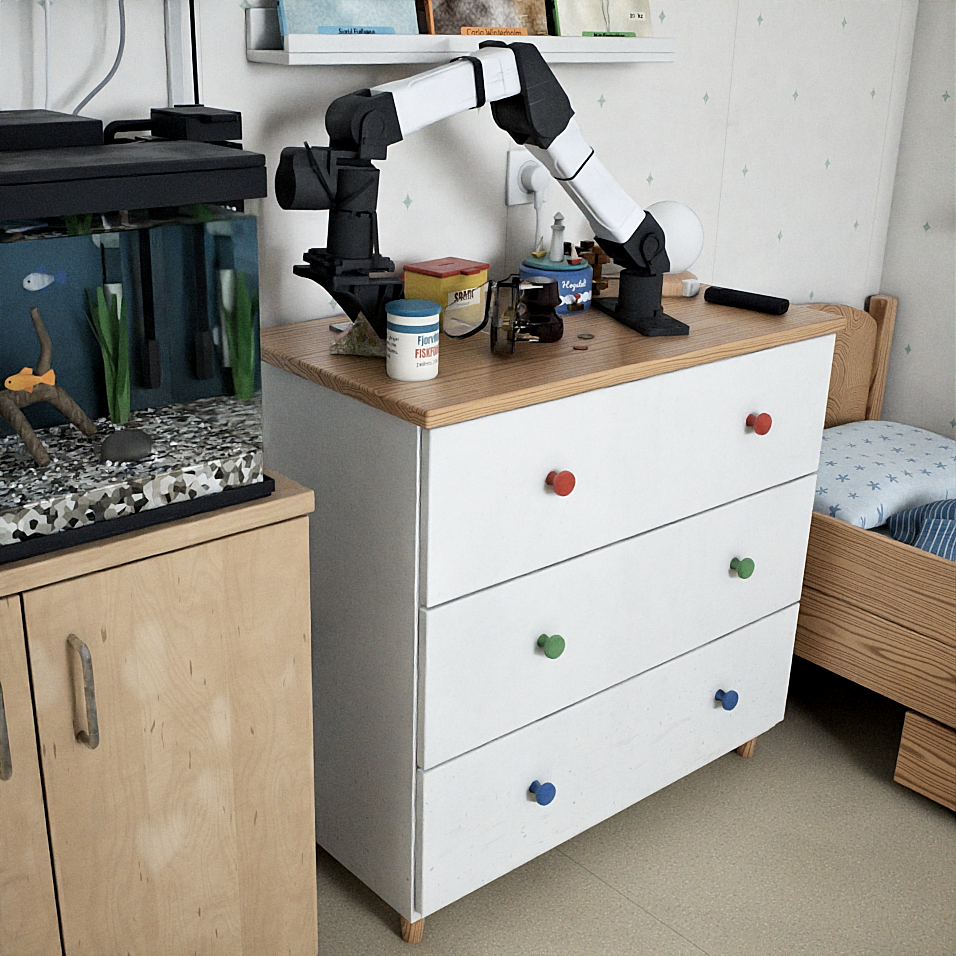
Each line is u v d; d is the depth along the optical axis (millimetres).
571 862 1906
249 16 1580
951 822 2025
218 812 1431
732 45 2211
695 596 1862
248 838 1473
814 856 1935
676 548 1794
